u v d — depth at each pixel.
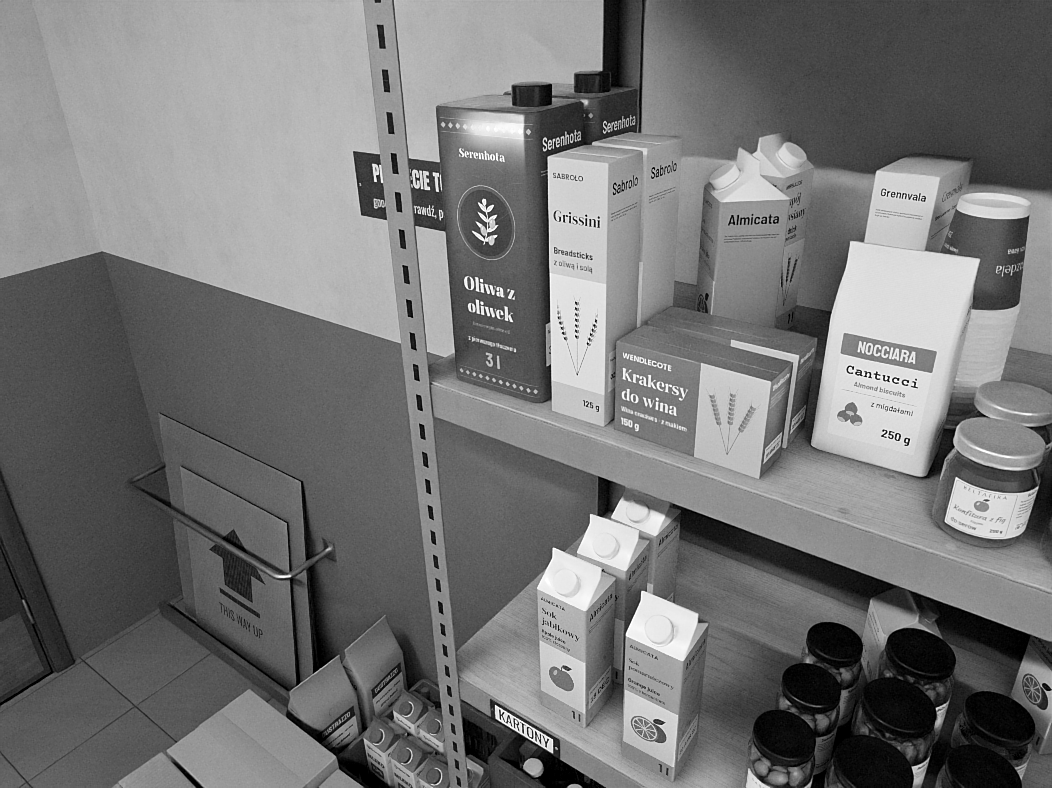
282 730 1.651
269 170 1.640
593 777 0.989
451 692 1.112
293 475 2.071
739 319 0.837
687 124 1.063
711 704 1.036
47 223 2.102
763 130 1.006
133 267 2.160
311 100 1.484
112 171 2.028
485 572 1.728
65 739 2.222
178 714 2.287
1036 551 0.601
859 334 0.669
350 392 1.772
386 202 0.812
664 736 0.912
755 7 0.956
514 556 1.645
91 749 2.190
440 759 1.710
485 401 0.845
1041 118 0.830
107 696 2.353
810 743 0.833
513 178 0.735
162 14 1.655
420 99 1.325
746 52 0.982
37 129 2.027
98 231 2.202
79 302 2.219
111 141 1.974
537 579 1.262
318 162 1.539
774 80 0.975
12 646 2.317
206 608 2.525
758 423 0.676
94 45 1.854
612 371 0.772
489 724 1.858
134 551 2.555
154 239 2.033
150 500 2.322
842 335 0.677
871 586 1.166
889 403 0.676
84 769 2.134
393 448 1.756
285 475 2.078
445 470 1.673
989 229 0.685
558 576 0.939
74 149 2.104
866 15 0.889
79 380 2.275
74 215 2.151
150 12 1.677
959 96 0.866
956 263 0.631
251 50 1.531
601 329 0.741
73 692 2.370
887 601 1.038
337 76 1.419
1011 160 0.860
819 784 0.930
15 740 2.224
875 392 0.680
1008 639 1.071
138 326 2.279
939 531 0.626
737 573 1.261
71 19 1.870
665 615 0.878
